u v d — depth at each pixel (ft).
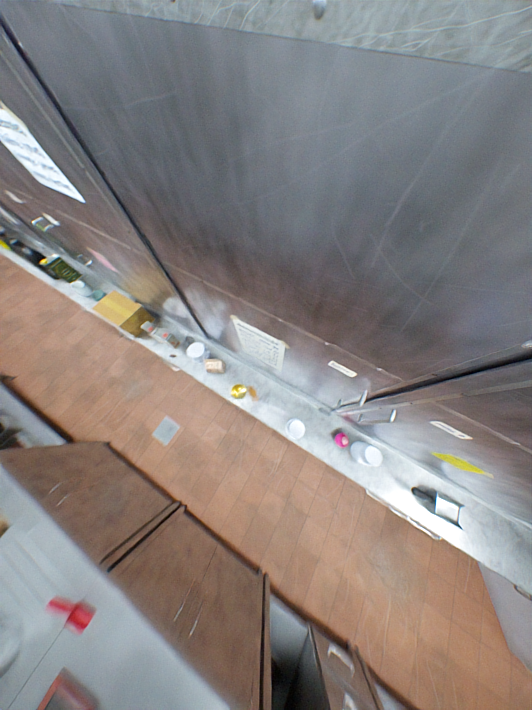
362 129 0.490
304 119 0.531
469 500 3.009
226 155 0.719
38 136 1.180
